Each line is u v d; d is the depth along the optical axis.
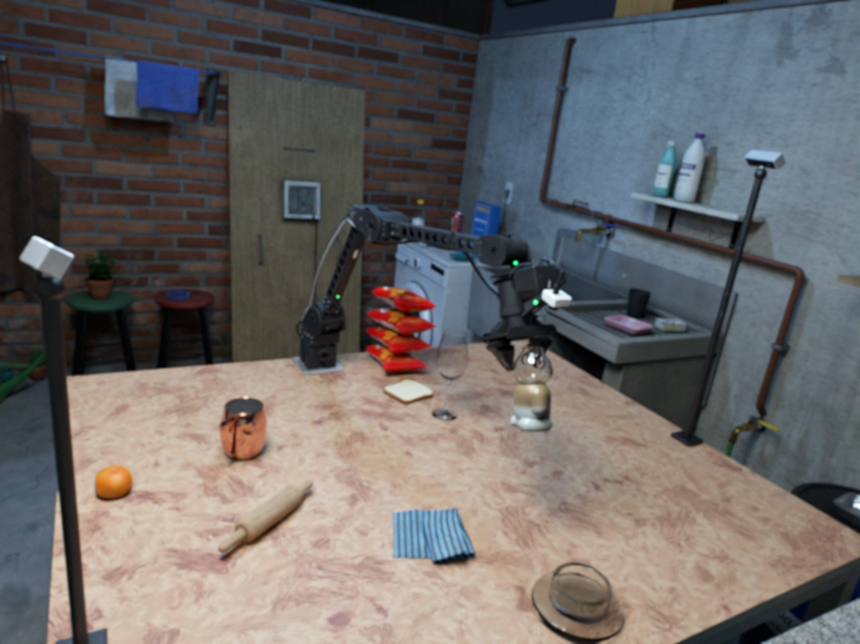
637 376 2.097
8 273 2.898
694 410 1.569
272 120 3.218
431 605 0.948
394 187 3.709
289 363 1.764
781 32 2.007
